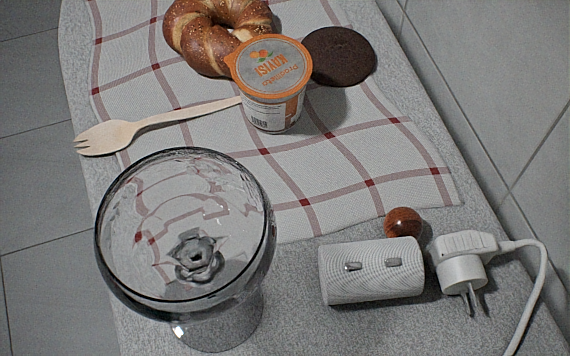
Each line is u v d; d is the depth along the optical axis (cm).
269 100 49.5
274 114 51.7
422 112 56.5
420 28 67.5
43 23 175.7
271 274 48.9
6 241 143.0
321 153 54.2
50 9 178.3
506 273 48.9
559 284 55.3
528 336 46.5
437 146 54.7
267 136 55.1
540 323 47.0
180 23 57.6
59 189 149.6
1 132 157.7
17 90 164.1
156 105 56.8
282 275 48.9
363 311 47.4
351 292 44.6
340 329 46.8
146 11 62.4
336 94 57.4
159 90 57.6
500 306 47.6
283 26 61.5
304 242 50.2
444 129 55.8
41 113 160.5
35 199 148.3
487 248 46.3
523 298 47.9
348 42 58.4
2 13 177.5
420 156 54.0
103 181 53.0
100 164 53.8
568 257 52.6
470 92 60.7
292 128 55.5
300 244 50.1
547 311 47.6
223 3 58.9
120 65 59.0
